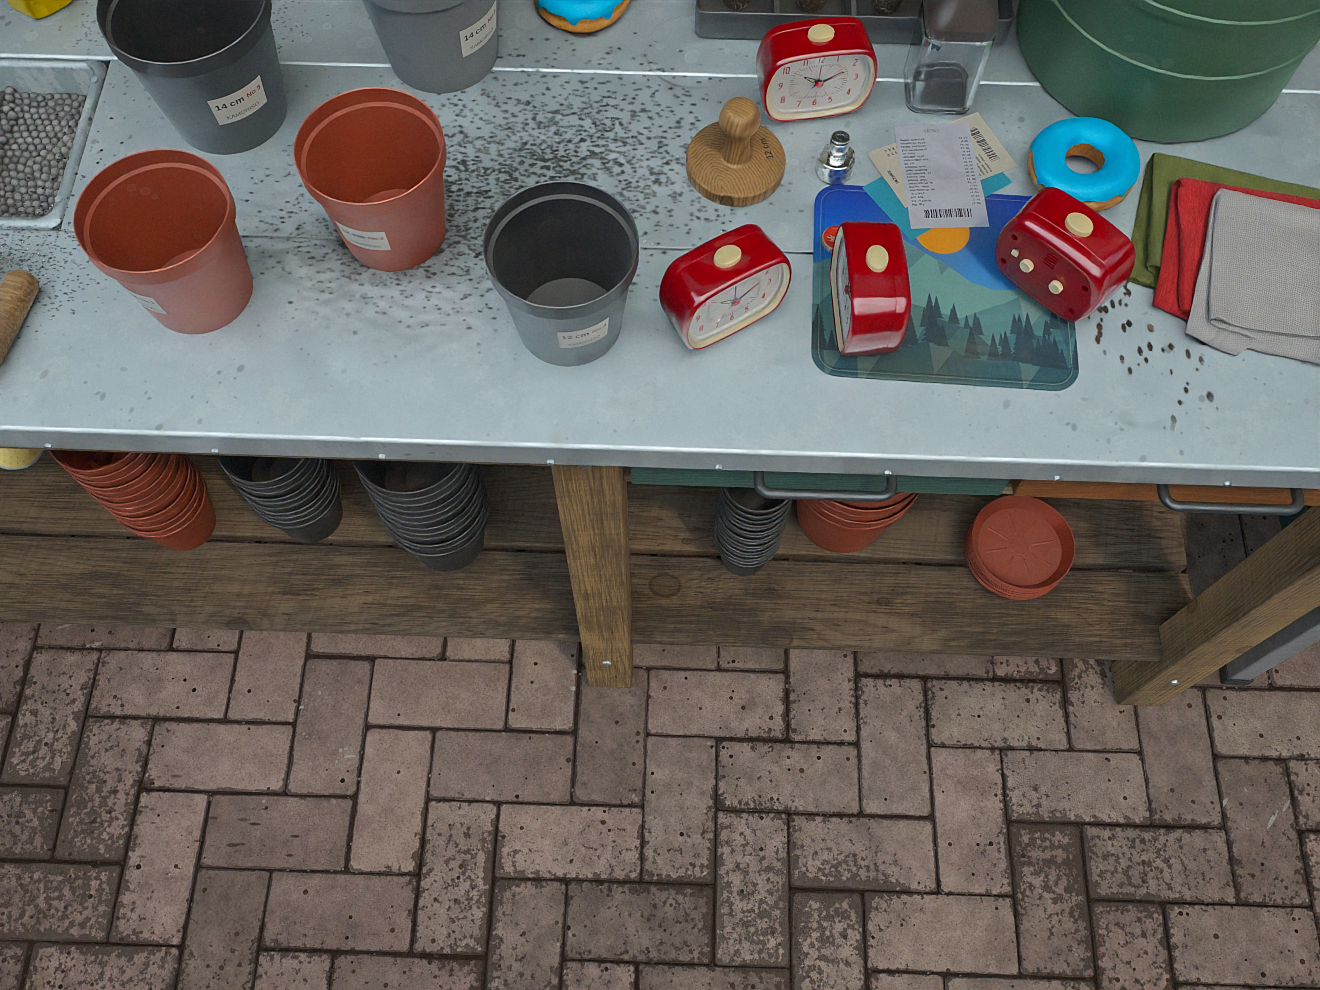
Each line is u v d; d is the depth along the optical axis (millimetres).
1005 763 1722
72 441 969
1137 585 1643
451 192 1052
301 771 1714
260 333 992
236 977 1599
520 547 1676
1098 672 1779
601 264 985
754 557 1546
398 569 1649
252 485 1455
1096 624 1619
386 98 969
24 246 1028
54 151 1110
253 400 965
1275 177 1063
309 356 982
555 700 1759
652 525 1678
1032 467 952
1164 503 1044
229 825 1682
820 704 1758
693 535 1672
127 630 1802
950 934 1624
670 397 967
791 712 1754
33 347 985
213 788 1705
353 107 971
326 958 1610
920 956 1612
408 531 1474
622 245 938
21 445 979
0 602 1628
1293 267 994
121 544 1664
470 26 1033
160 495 1489
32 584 1639
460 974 1602
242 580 1642
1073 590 1639
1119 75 1026
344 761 1720
